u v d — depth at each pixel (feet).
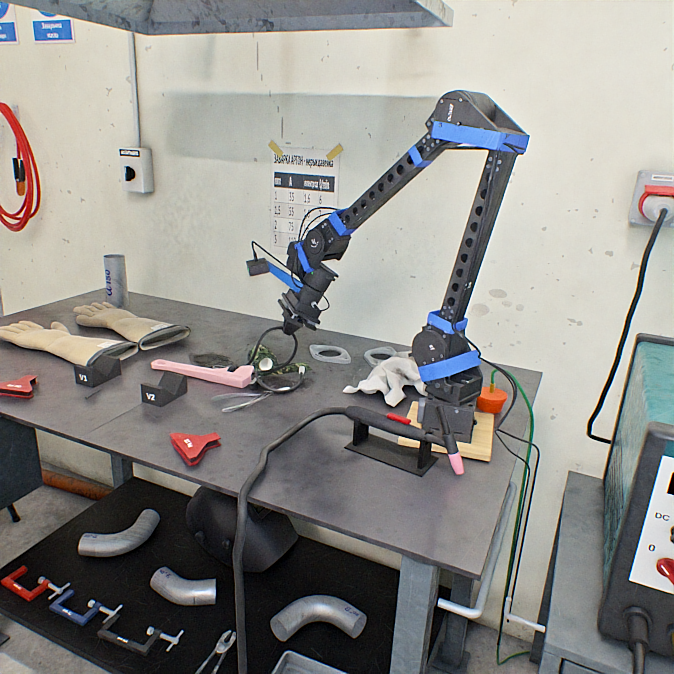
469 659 5.321
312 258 3.864
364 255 5.097
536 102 4.172
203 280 5.947
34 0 3.919
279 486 2.898
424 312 5.013
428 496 2.873
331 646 4.525
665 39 3.748
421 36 4.373
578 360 4.575
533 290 4.566
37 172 6.318
